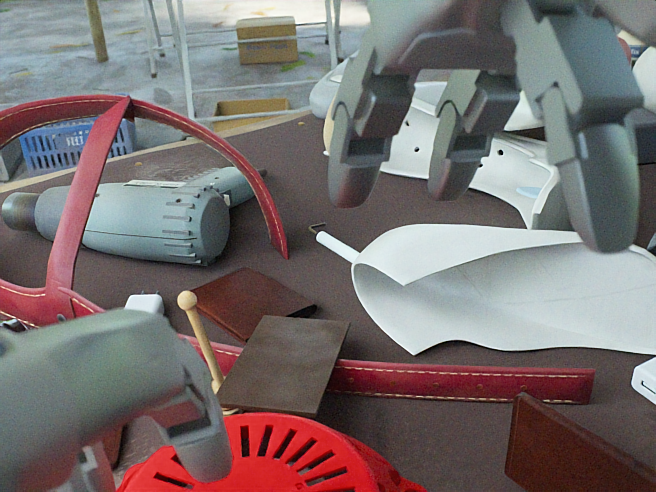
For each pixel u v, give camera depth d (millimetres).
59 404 195
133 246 679
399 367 524
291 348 539
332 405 538
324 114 979
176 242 658
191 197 660
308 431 449
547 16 246
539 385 521
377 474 426
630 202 244
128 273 699
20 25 4934
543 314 600
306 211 789
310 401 478
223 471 341
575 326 591
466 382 525
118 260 719
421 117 868
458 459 490
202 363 329
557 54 242
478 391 528
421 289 649
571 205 245
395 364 525
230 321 605
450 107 361
